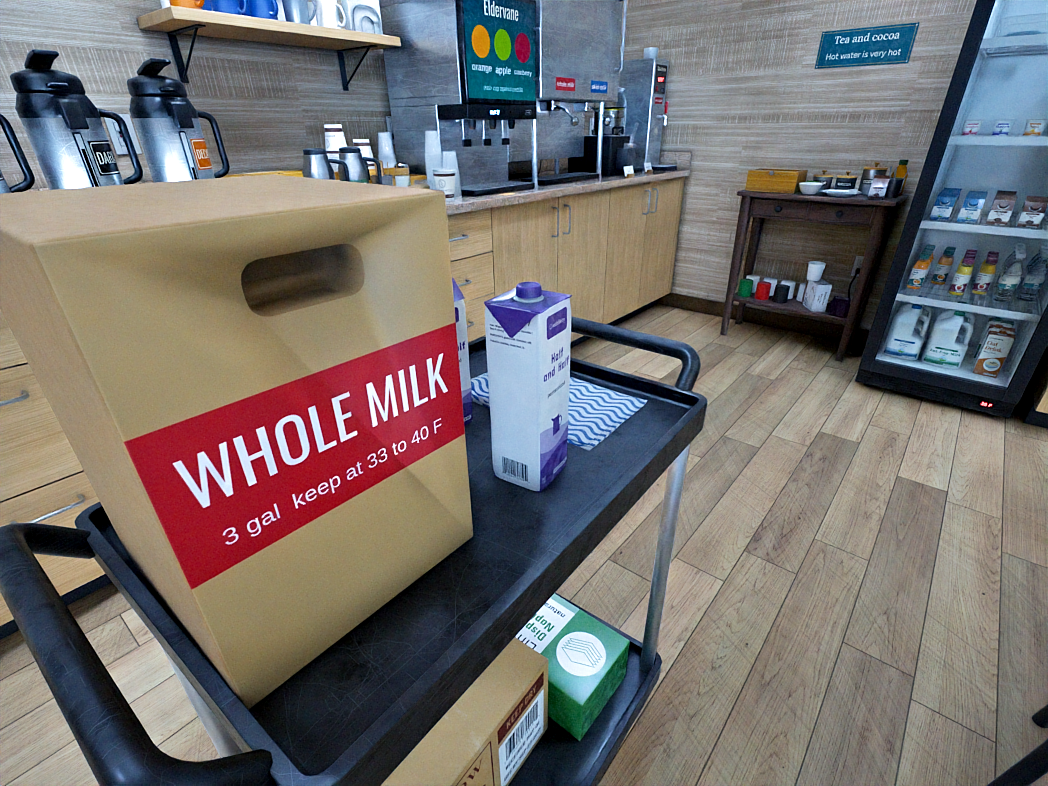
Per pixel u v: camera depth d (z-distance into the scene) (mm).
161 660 1285
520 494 607
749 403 2446
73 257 232
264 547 353
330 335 344
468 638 412
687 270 3583
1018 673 1241
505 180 2464
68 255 231
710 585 1483
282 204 319
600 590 1470
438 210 383
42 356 341
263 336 309
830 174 2785
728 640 1325
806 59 2735
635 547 1618
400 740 366
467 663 411
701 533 1672
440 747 743
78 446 419
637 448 692
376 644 432
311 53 2026
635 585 1486
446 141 2138
